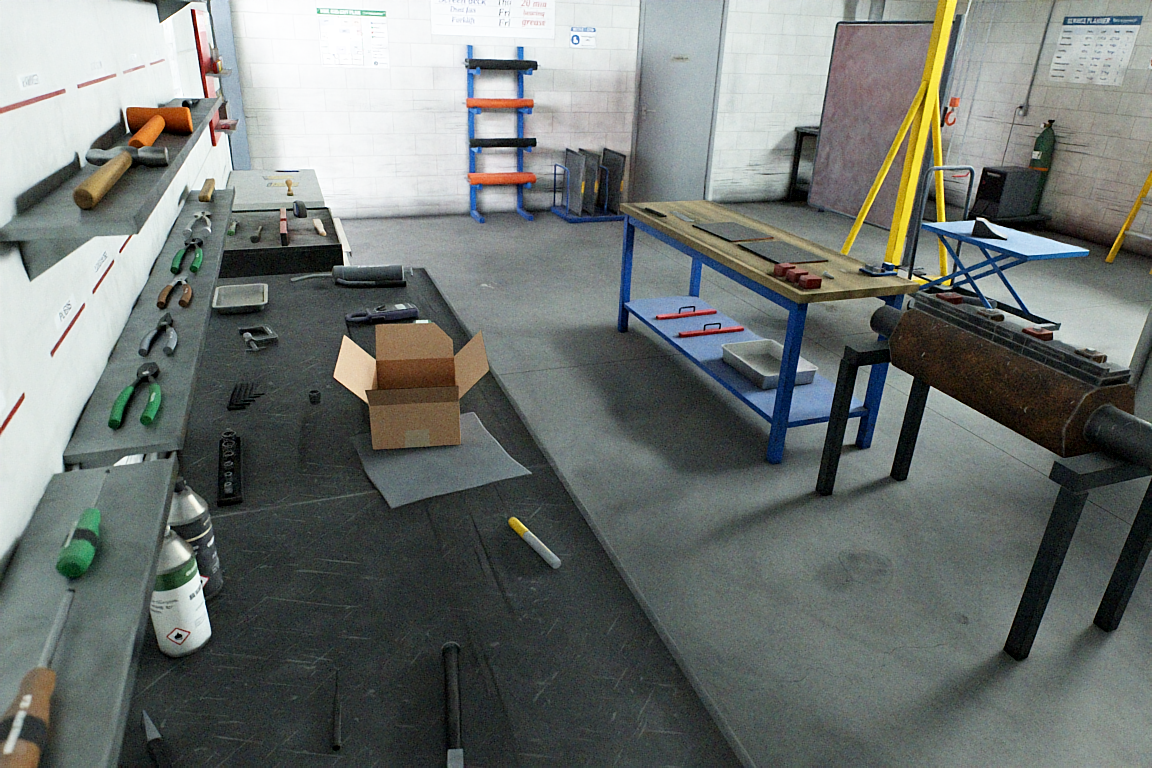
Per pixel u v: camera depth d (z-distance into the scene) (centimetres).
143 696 97.3
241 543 126.7
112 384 103.1
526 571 122.5
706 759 91.5
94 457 87.2
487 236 694.3
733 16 789.7
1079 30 742.7
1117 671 228.1
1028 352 232.5
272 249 271.4
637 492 309.6
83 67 116.4
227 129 336.0
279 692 98.6
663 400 389.7
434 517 135.3
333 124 699.7
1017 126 817.4
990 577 267.0
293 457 152.6
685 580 260.0
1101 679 225.0
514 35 722.5
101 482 78.9
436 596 116.4
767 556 273.7
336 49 675.7
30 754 48.5
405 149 730.3
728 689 216.8
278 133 687.0
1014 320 525.4
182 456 151.6
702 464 331.9
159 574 97.6
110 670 57.7
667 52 781.0
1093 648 236.7
